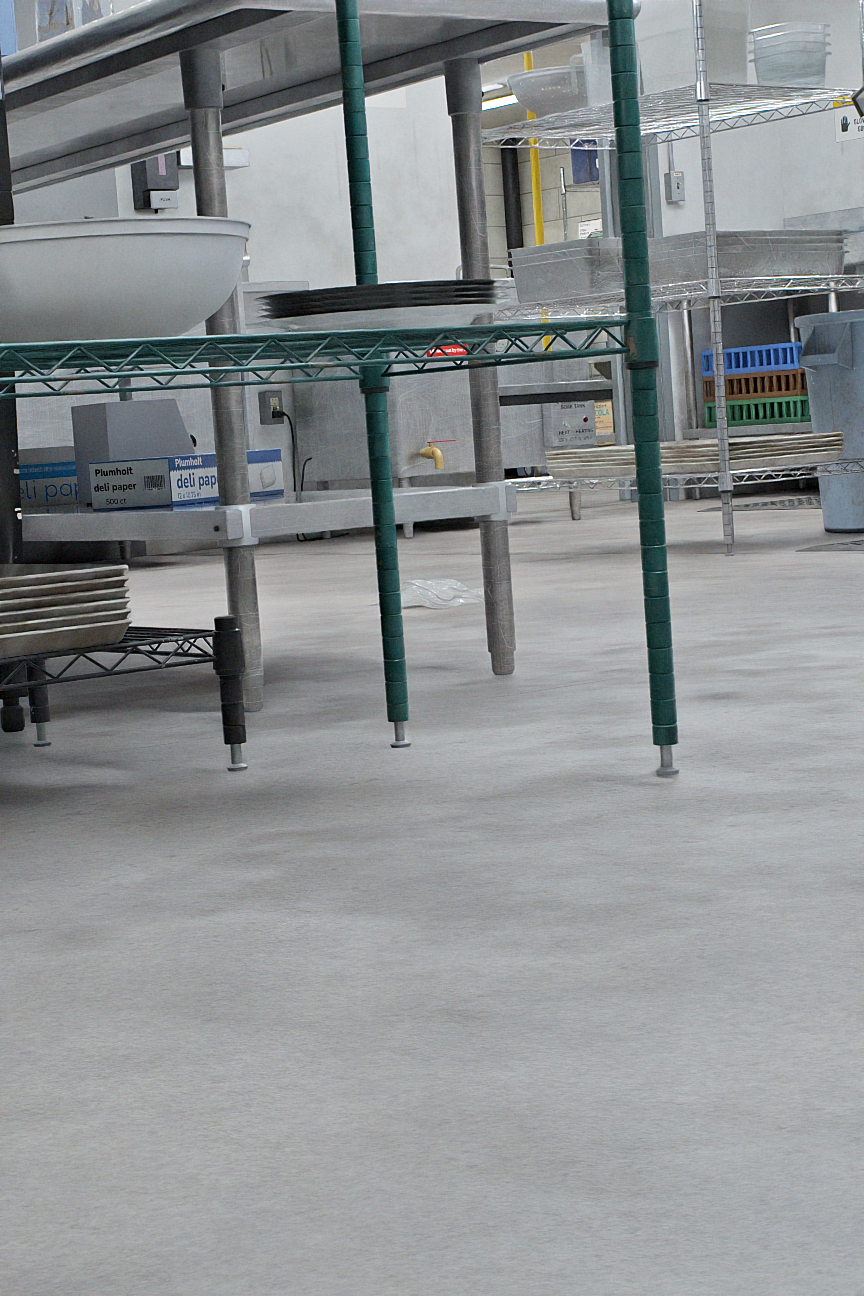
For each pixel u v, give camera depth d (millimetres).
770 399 8983
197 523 3171
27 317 2065
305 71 3490
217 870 2007
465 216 3327
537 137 6412
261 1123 1257
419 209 8524
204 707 3248
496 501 3354
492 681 3316
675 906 1730
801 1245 1019
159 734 2981
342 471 7949
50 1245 1087
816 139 9509
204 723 3063
